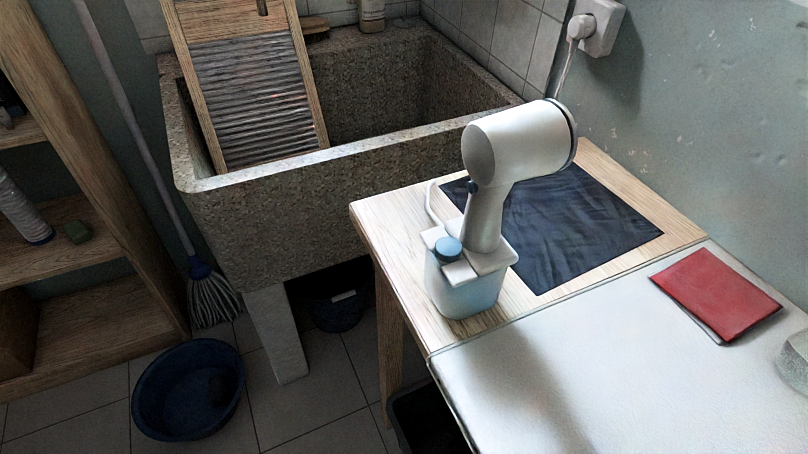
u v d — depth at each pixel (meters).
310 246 0.990
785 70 0.548
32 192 1.232
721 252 0.670
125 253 1.137
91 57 1.080
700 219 0.710
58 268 1.090
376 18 1.225
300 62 1.120
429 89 1.343
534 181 0.775
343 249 1.048
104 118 1.184
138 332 1.393
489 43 1.075
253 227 0.876
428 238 0.550
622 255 0.661
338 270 1.612
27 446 1.264
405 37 1.235
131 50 1.106
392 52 1.240
